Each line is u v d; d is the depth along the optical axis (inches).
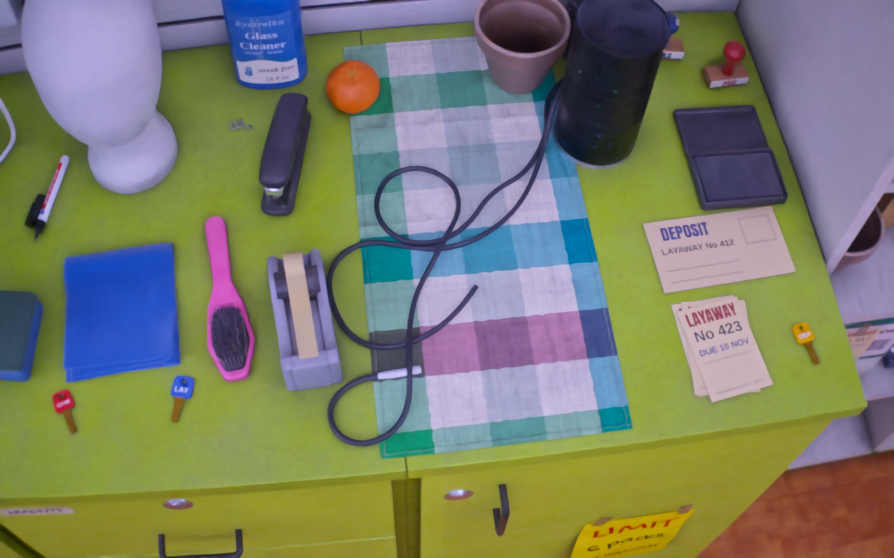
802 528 75.88
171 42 49.28
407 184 45.82
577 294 43.30
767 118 48.54
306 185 45.71
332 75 46.55
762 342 42.43
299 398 40.65
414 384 41.07
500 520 44.29
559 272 43.81
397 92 48.43
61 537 44.69
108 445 39.27
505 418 40.44
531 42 48.79
